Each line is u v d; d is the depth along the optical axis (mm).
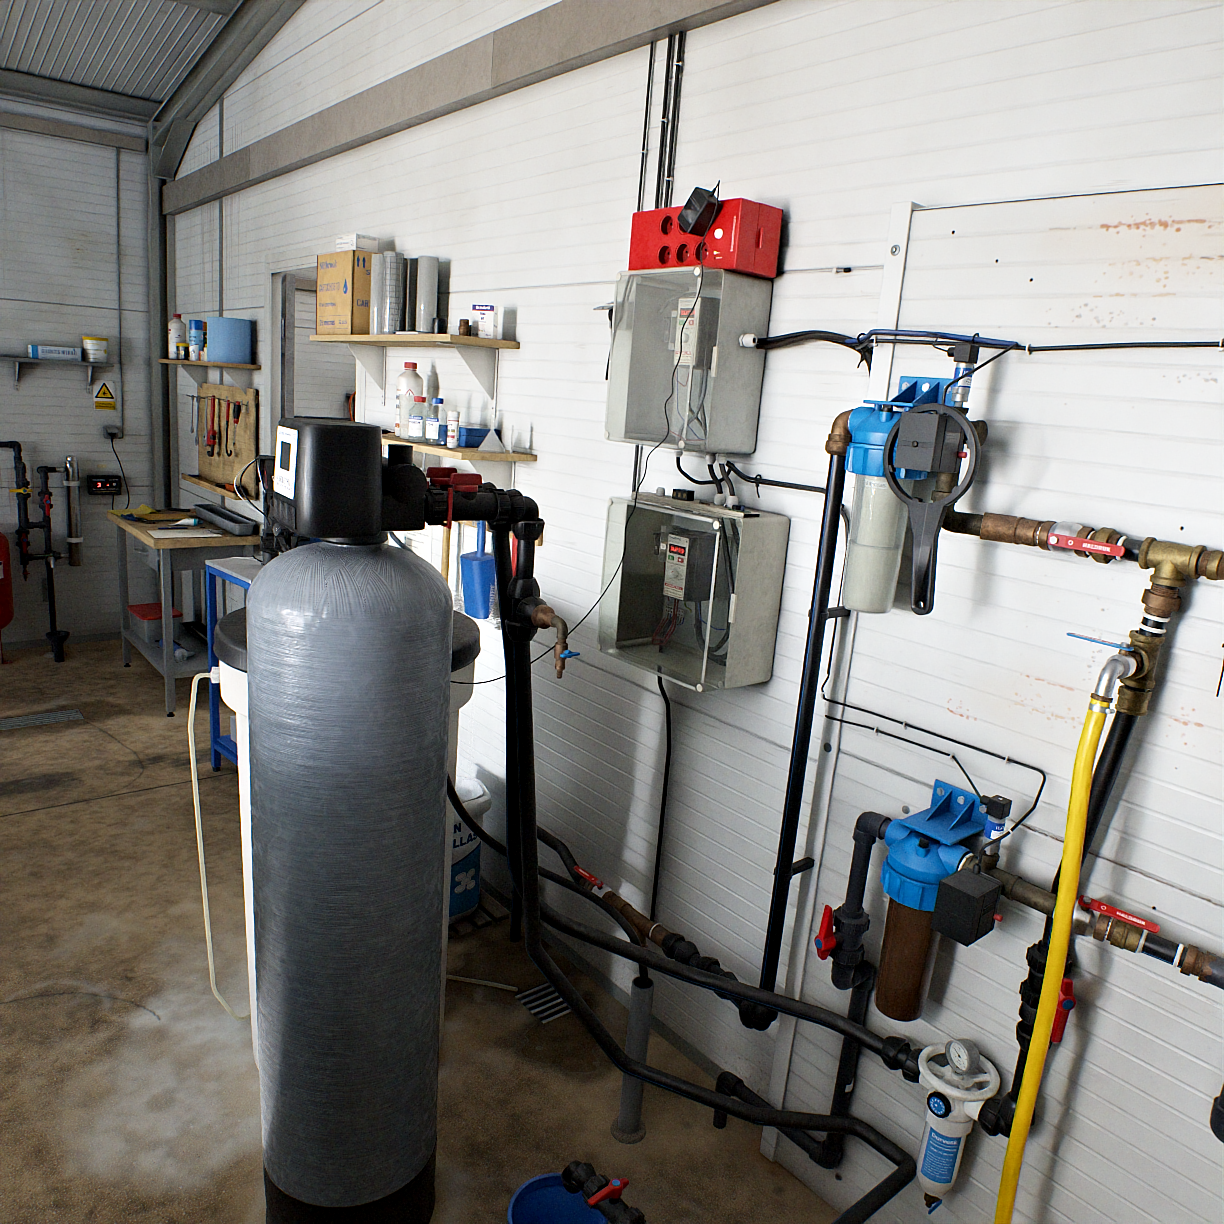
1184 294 1265
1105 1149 1456
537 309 2558
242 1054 2227
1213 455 1257
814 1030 1916
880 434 1491
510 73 2454
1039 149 1474
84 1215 1742
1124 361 1336
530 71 2386
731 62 1949
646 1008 1996
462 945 2761
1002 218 1454
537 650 2709
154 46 4311
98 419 5135
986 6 1513
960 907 1384
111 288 5022
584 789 2594
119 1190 1808
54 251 4804
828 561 1657
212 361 4151
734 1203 1919
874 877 1766
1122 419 1346
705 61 2004
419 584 1461
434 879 1606
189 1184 1842
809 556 1917
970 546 1554
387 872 1505
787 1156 2007
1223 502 1253
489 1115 2109
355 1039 1554
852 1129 1789
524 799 1744
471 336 2602
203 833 3283
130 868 3008
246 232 4238
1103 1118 1455
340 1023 1539
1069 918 1281
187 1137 1960
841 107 1752
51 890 2835
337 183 3457
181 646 4597
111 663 5028
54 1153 1877
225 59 3996
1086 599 1412
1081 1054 1476
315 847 1460
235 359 4160
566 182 2411
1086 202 1353
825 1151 1866
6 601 4723
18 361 4680
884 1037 1779
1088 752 1239
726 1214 1890
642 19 2053
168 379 5320
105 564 5334
